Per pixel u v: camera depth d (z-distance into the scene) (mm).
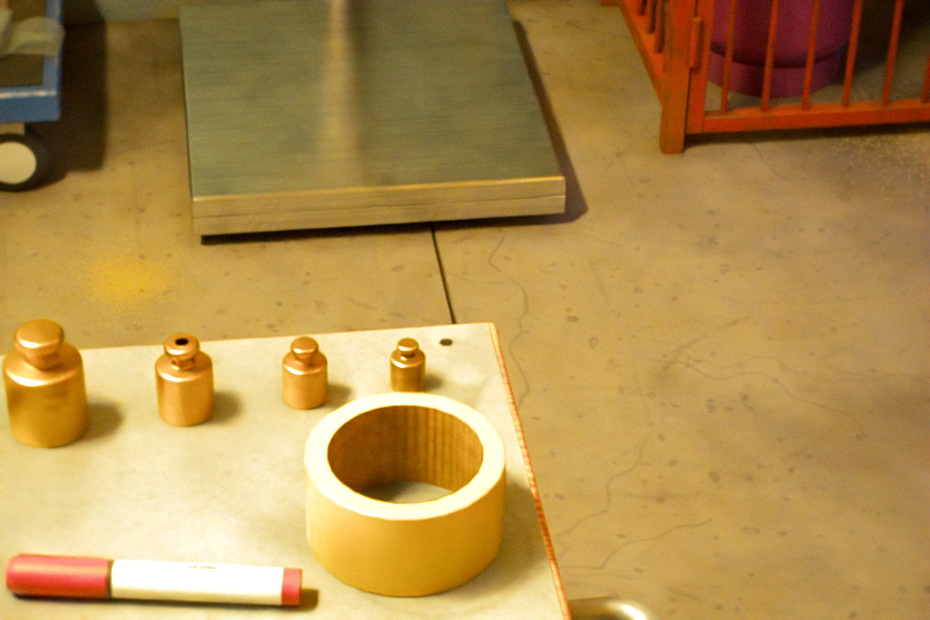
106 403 1108
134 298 2647
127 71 3117
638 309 2647
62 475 1060
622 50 3196
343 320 2616
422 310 2637
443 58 2999
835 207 2848
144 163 2908
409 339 1113
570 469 2391
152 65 3132
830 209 2844
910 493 2366
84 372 1129
